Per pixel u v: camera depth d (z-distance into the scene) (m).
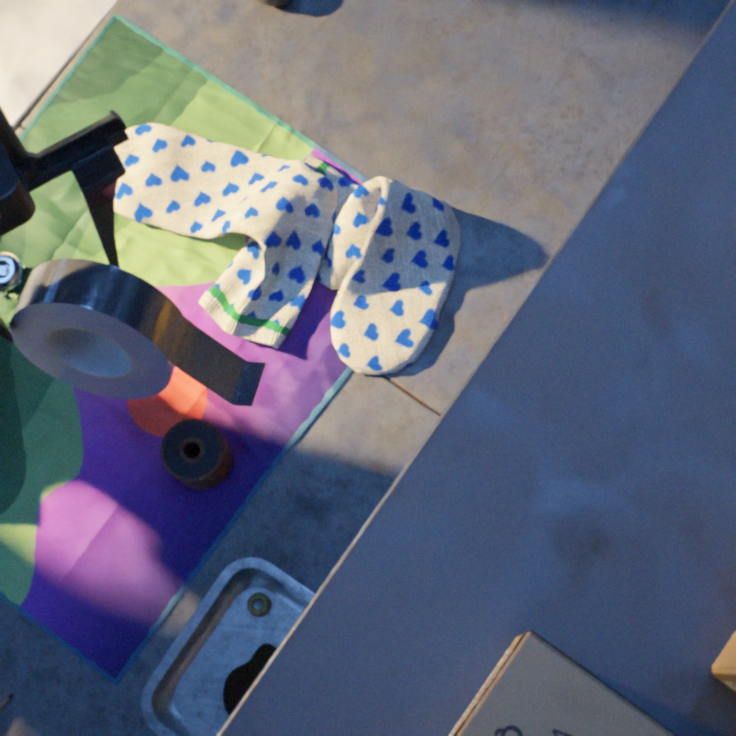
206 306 1.086
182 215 1.107
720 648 0.522
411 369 1.081
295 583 1.025
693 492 0.534
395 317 1.082
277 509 1.063
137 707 1.037
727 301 0.549
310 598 1.022
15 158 0.823
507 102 1.124
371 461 1.067
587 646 0.524
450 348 1.083
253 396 0.909
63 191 1.124
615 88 1.122
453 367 1.080
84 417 1.084
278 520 1.061
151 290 0.874
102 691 1.041
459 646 0.526
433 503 0.538
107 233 0.866
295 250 1.085
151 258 1.109
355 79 1.134
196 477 1.023
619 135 1.113
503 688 0.468
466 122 1.122
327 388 1.080
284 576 1.026
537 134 1.117
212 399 1.082
